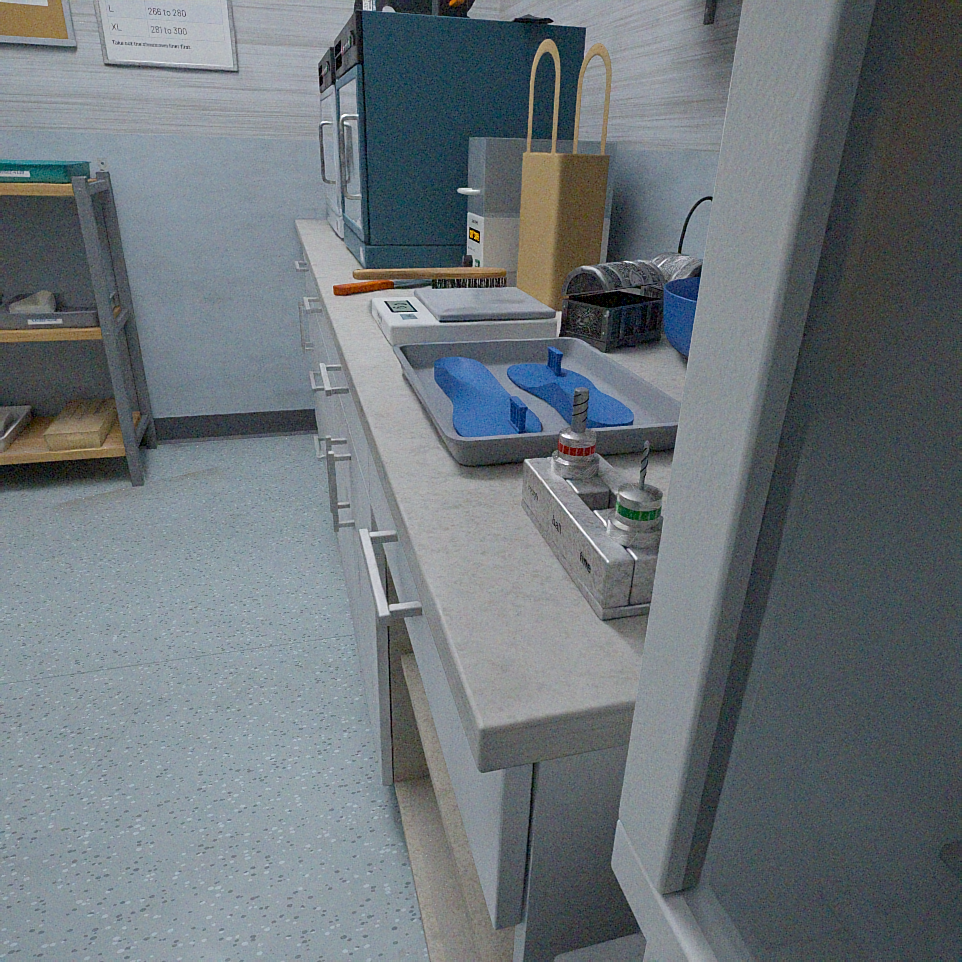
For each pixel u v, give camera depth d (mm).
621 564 401
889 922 280
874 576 215
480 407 721
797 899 281
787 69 141
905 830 281
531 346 897
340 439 1274
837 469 193
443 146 1393
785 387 160
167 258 2439
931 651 238
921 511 208
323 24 2280
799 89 138
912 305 177
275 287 2570
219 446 2683
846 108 136
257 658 1594
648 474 606
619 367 793
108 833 1184
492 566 466
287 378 2717
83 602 1766
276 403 2746
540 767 386
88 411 2416
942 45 151
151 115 2259
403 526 523
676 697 207
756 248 155
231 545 2033
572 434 493
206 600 1788
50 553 1967
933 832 288
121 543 2026
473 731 349
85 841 1170
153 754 1338
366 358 906
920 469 201
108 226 2307
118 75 2195
